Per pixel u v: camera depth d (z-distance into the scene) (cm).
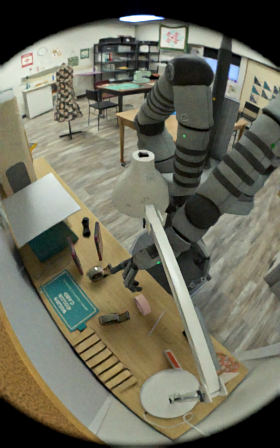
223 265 171.7
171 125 175.1
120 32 351.6
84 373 43.2
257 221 207.1
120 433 20.9
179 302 27.0
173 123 179.0
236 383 45.9
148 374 50.5
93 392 34.6
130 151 276.1
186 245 41.3
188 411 39.6
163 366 52.2
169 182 74.6
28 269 70.1
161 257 33.8
